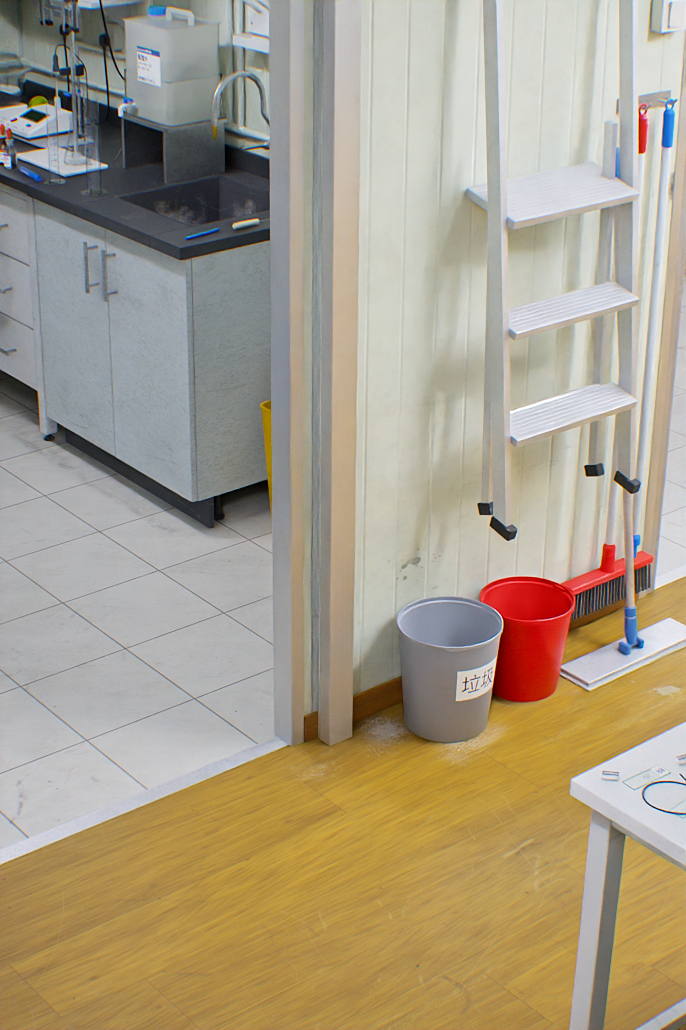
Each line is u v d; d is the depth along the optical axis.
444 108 3.703
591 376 4.309
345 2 3.375
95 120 5.941
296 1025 3.265
